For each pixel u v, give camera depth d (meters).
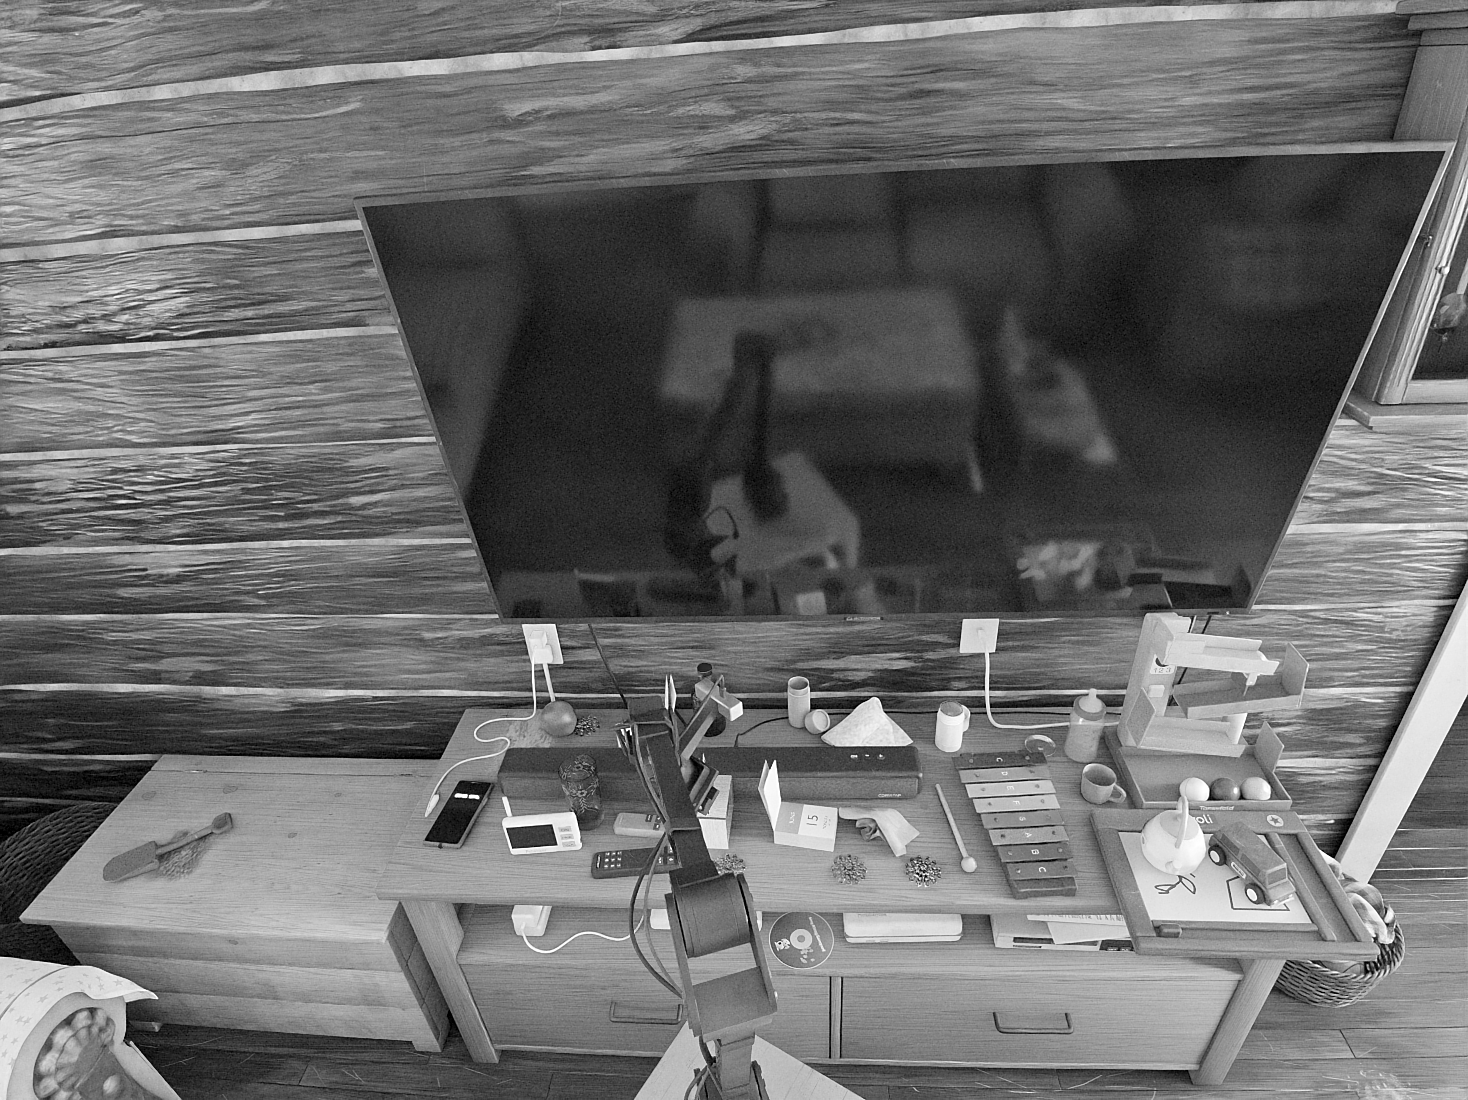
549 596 1.429
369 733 1.841
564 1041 1.586
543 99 1.157
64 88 1.188
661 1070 1.173
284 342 1.378
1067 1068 1.516
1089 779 1.413
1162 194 0.943
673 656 1.665
